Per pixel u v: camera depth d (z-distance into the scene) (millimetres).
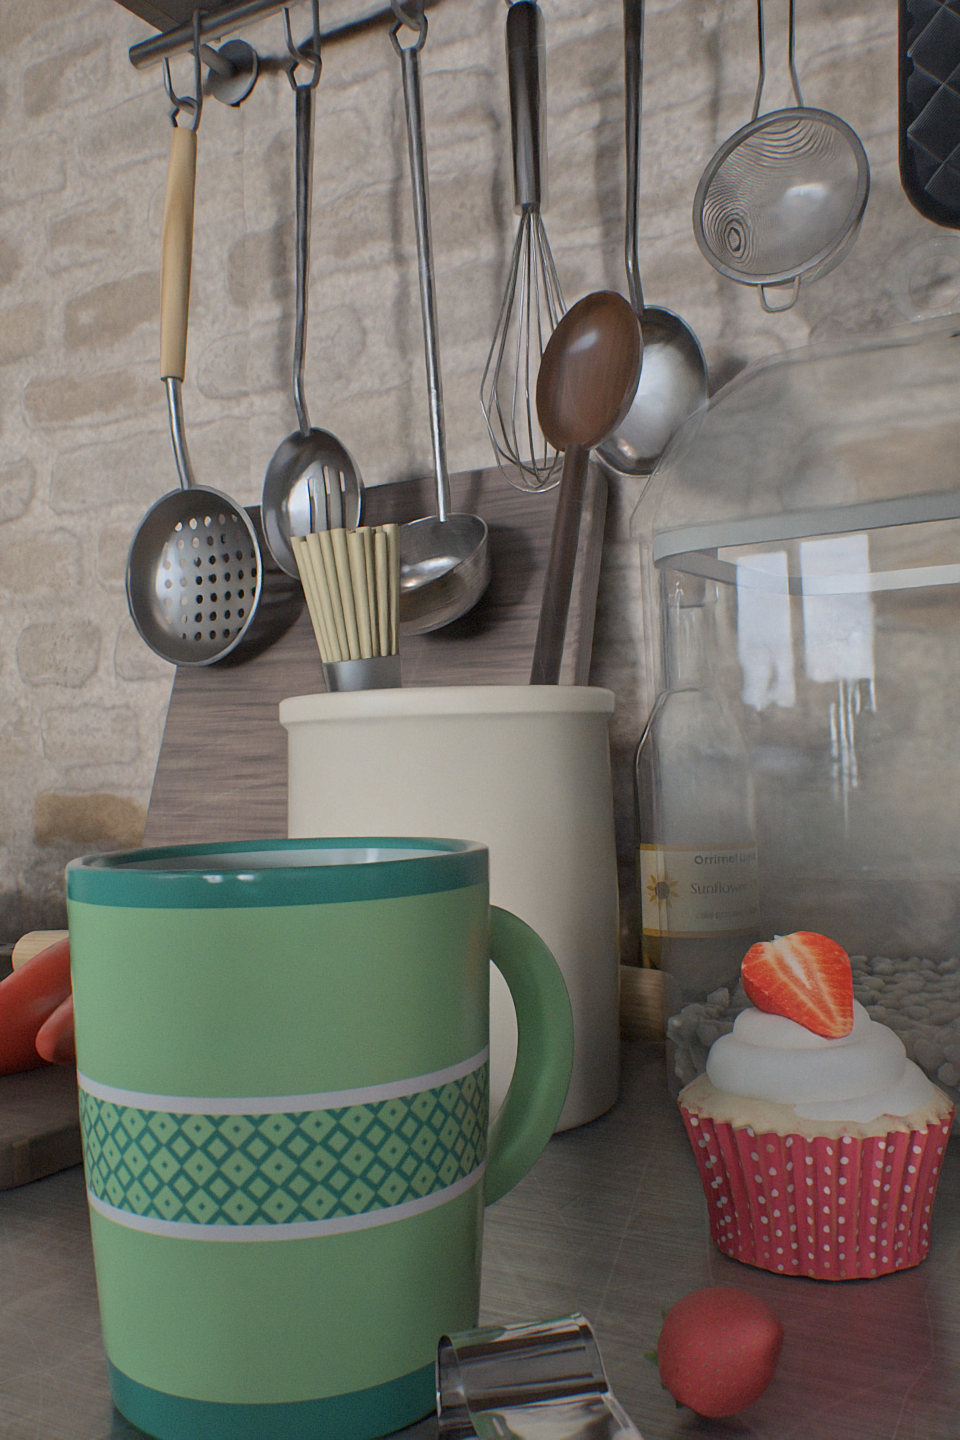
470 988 255
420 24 685
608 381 534
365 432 779
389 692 417
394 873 238
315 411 805
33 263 938
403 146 767
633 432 621
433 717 415
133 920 235
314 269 799
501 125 736
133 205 886
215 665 772
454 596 634
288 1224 231
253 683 751
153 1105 234
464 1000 252
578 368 543
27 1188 390
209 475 844
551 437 531
